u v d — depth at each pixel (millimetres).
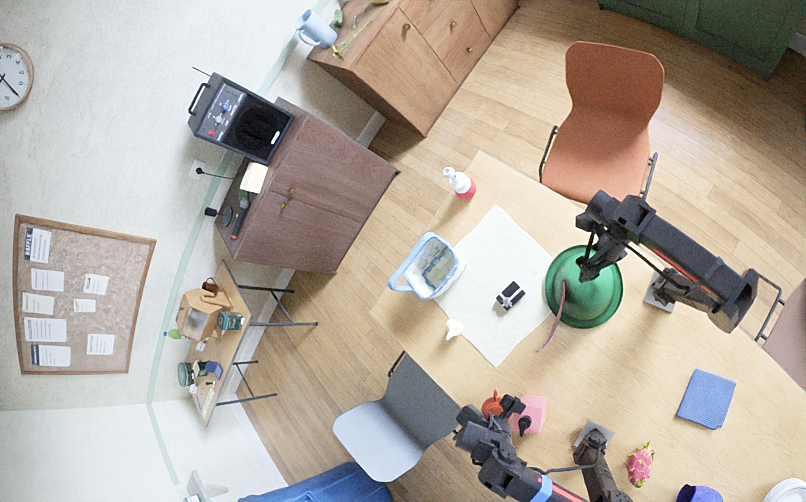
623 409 738
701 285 381
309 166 1604
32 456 1080
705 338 640
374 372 2074
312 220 1852
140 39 942
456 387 1019
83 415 1646
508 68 1794
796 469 395
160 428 2109
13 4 415
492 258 1006
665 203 1272
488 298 998
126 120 1126
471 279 1036
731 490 504
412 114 1826
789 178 881
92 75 874
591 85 997
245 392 2897
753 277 315
